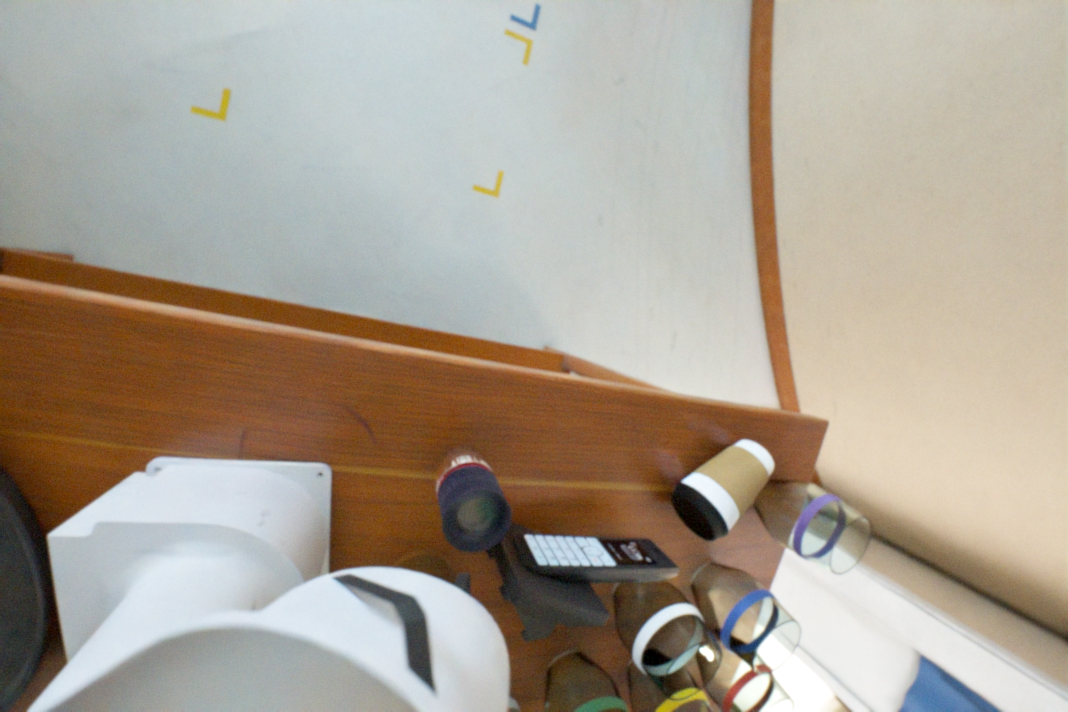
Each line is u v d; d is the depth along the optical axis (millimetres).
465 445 314
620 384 368
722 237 1393
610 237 1255
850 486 1524
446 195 1080
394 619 76
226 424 257
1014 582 1064
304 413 272
